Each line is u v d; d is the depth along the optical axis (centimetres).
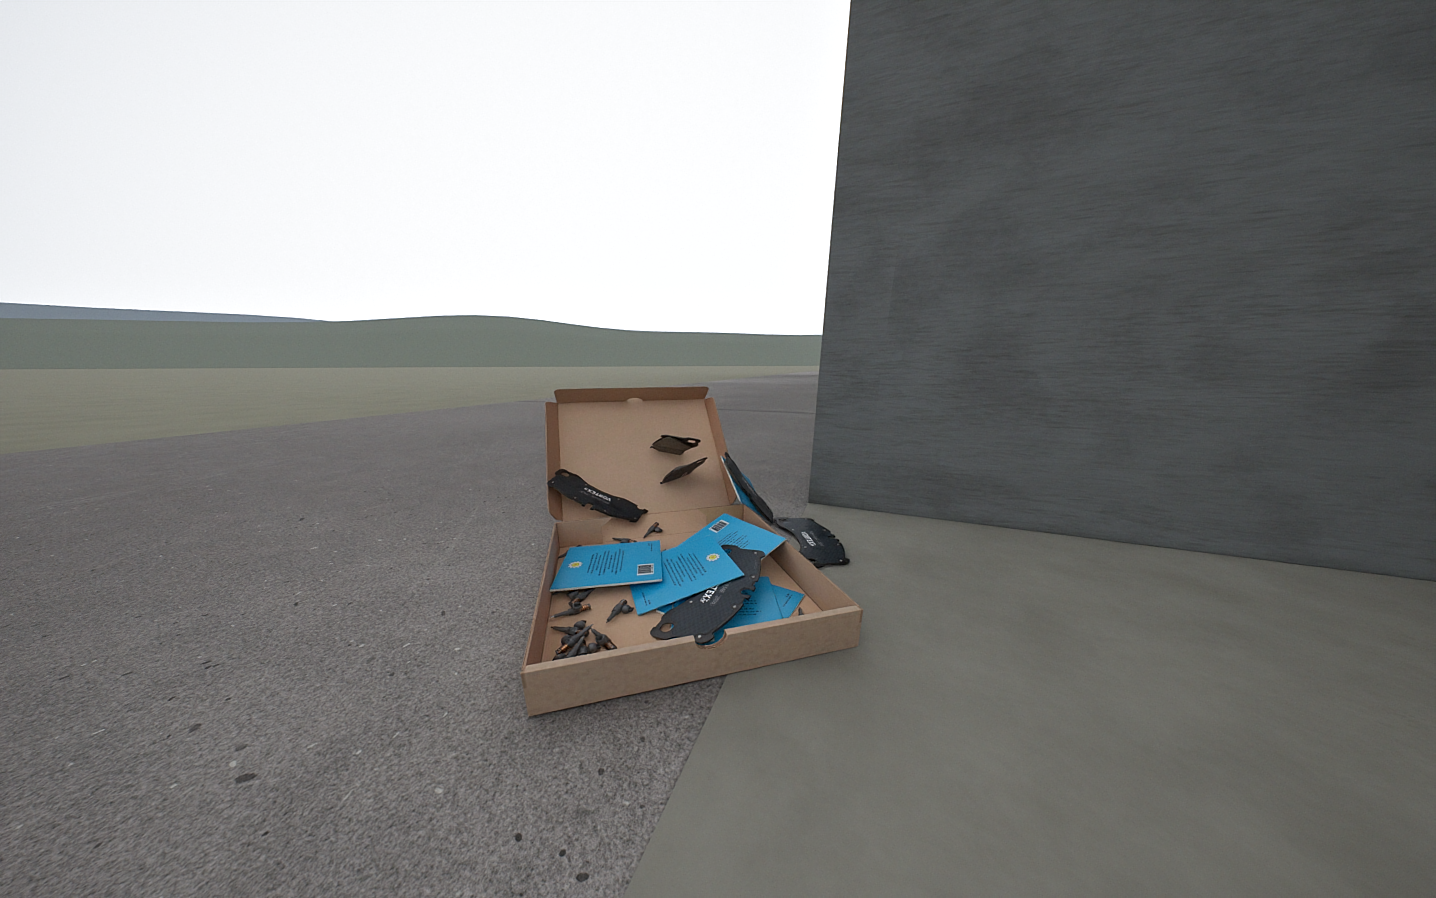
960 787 30.3
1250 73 52.0
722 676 41.4
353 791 30.3
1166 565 63.5
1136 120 56.9
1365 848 26.4
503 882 25.0
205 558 67.3
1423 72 47.3
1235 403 61.2
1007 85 60.9
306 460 137.2
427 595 56.2
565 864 25.9
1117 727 35.2
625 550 65.2
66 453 149.6
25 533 77.6
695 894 24.2
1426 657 43.5
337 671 42.3
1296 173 52.9
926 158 67.0
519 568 63.6
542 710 36.5
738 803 29.2
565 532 68.9
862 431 83.5
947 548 69.6
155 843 27.1
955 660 43.3
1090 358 66.2
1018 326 68.7
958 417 76.0
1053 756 32.7
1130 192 59.1
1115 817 28.2
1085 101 58.3
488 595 56.2
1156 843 26.7
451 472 121.2
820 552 67.0
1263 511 63.4
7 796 30.1
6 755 33.2
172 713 37.2
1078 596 55.1
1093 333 65.2
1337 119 50.5
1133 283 61.8
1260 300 57.3
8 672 42.3
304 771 31.8
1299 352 57.3
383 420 237.8
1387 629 48.1
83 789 30.5
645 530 75.4
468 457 141.0
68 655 44.7
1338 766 31.8
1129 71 55.9
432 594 56.5
